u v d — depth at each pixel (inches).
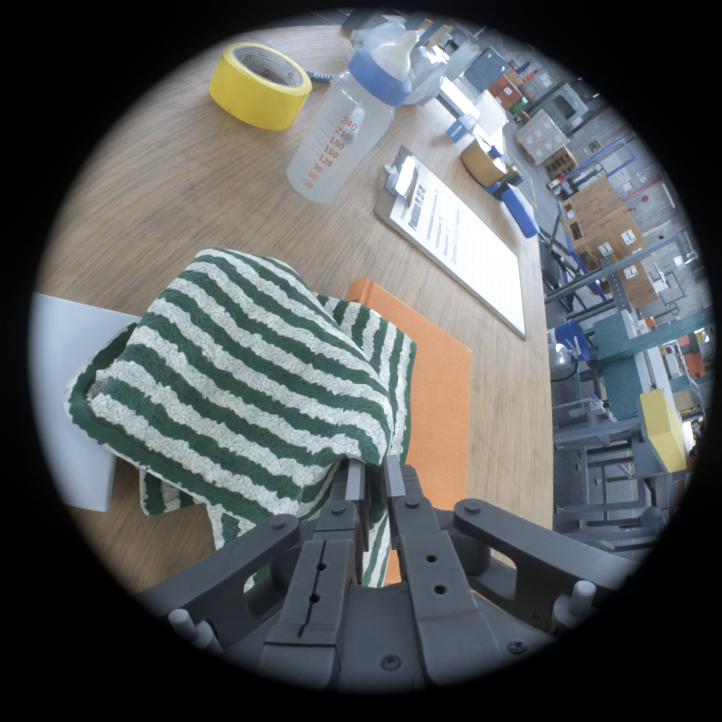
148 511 5.38
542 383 18.77
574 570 2.31
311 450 6.29
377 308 10.30
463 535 3.31
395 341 9.38
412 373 10.17
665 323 362.59
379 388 6.53
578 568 2.32
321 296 9.43
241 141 11.05
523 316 20.35
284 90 10.84
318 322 7.52
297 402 6.70
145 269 7.44
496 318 18.03
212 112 10.69
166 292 5.75
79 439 4.71
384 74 8.00
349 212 13.33
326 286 10.98
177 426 5.66
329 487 5.99
